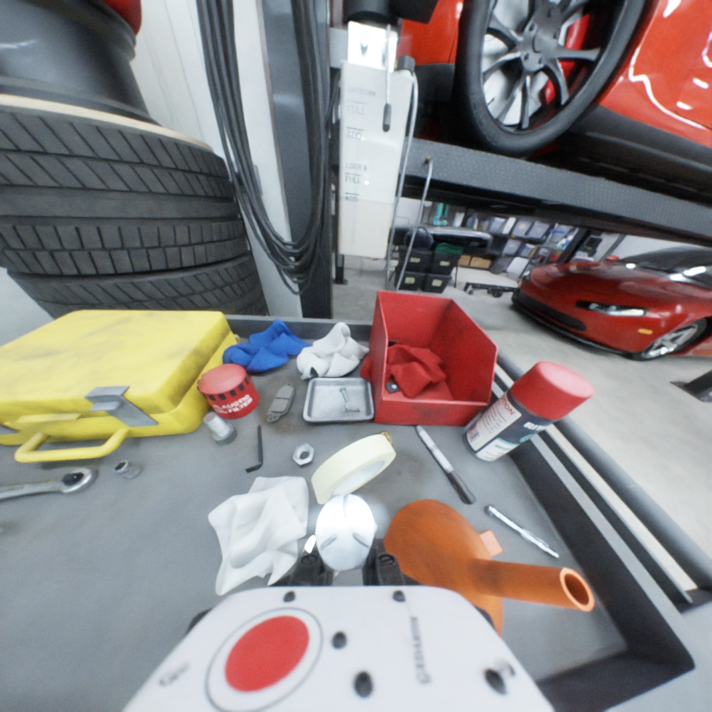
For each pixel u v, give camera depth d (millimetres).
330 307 942
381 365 315
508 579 111
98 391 218
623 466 1144
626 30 596
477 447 315
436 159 805
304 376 401
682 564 209
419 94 755
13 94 317
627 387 1797
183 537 212
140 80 620
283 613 54
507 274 5038
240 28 567
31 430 239
